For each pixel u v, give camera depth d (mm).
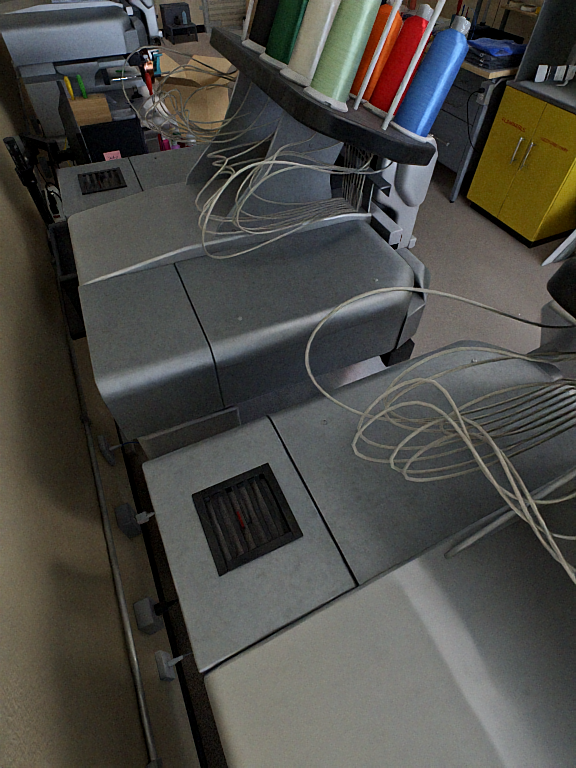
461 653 349
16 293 1102
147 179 910
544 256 2912
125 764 710
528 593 380
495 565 394
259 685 349
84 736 609
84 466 1138
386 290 340
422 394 547
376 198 857
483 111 2836
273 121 762
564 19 2460
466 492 462
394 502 454
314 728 329
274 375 686
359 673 346
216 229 727
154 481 468
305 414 526
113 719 728
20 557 616
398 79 657
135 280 691
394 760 313
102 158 1978
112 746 686
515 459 488
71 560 804
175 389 611
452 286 2698
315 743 324
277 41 632
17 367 901
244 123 809
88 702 660
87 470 1154
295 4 602
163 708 1041
